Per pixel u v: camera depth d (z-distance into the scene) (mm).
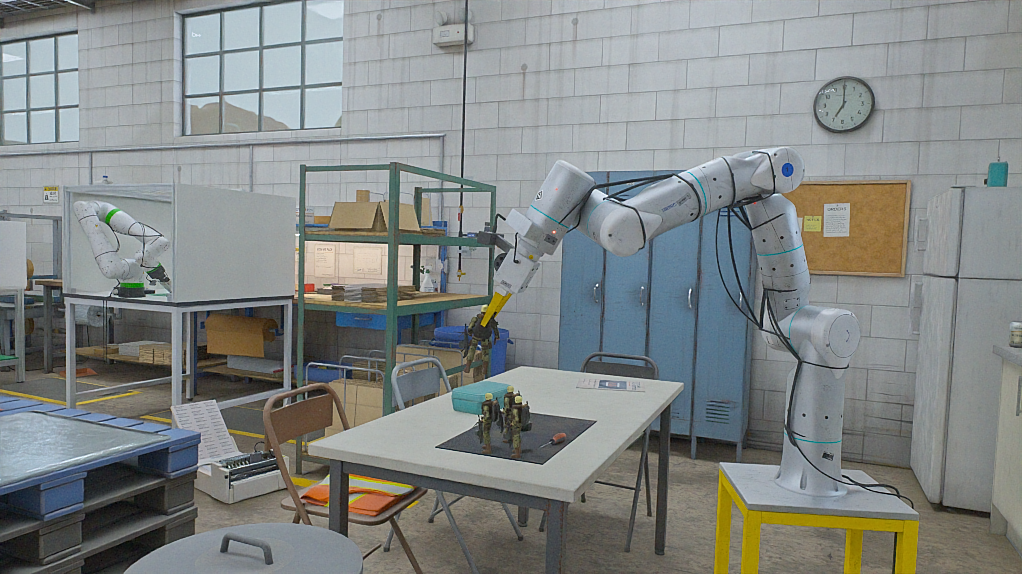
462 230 5407
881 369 4274
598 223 1401
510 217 1487
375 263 5742
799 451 1558
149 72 6710
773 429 4543
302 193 3698
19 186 7587
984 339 3417
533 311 5194
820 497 1524
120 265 4199
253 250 4641
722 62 4574
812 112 4369
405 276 5636
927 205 4089
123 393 5621
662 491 2892
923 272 4097
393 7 5573
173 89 6593
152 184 4153
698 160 4663
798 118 4403
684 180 1421
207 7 6409
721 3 4561
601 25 4892
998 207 3370
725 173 1431
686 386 4289
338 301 3698
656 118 4764
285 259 4923
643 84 4790
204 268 4279
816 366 1528
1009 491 3005
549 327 5148
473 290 5391
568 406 2392
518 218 1462
